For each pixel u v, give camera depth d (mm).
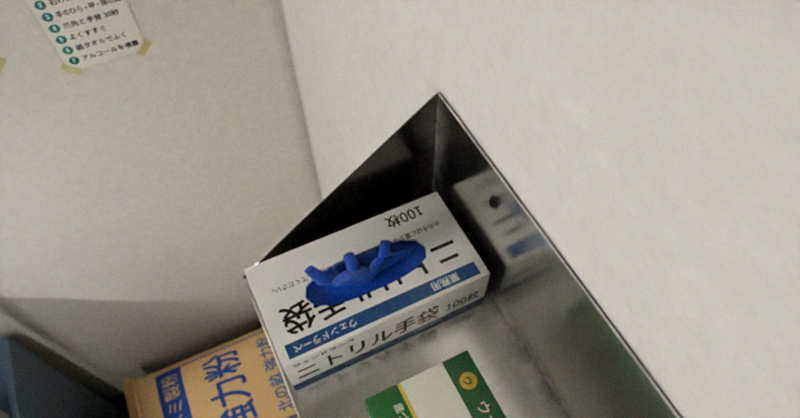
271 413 1754
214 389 1784
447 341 674
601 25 350
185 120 1334
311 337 603
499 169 558
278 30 1261
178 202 1530
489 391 598
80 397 1862
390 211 689
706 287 355
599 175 412
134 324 1870
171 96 1266
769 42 256
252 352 1851
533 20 413
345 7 810
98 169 1329
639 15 320
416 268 647
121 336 1888
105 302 1715
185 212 1572
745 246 314
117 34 1103
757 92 271
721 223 323
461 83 561
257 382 1796
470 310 695
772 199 286
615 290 451
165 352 2094
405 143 655
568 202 465
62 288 1583
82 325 1750
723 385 376
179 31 1157
